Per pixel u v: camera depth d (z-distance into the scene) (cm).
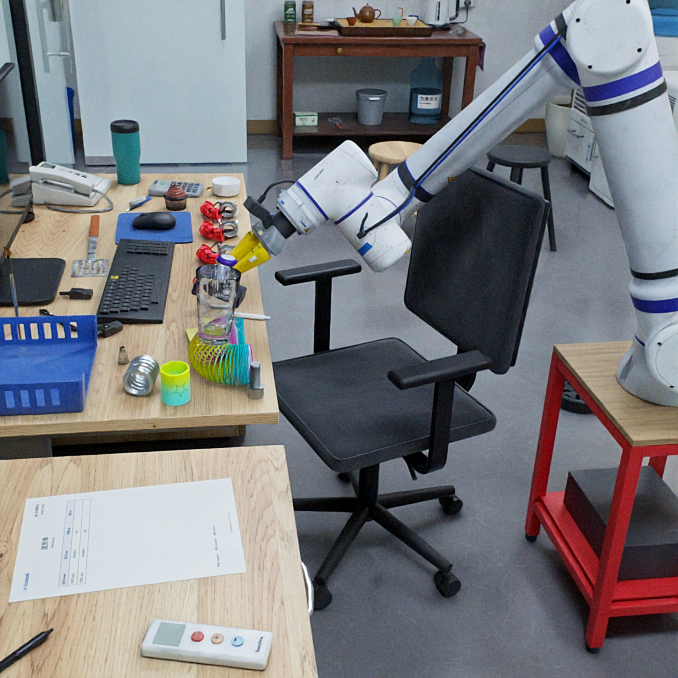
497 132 177.8
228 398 158.8
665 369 169.8
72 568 119.5
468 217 207.7
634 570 204.1
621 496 185.1
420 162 184.7
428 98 566.9
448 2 552.0
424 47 532.1
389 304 367.9
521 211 191.0
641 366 192.6
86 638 109.1
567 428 288.4
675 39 445.5
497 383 312.6
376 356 229.7
